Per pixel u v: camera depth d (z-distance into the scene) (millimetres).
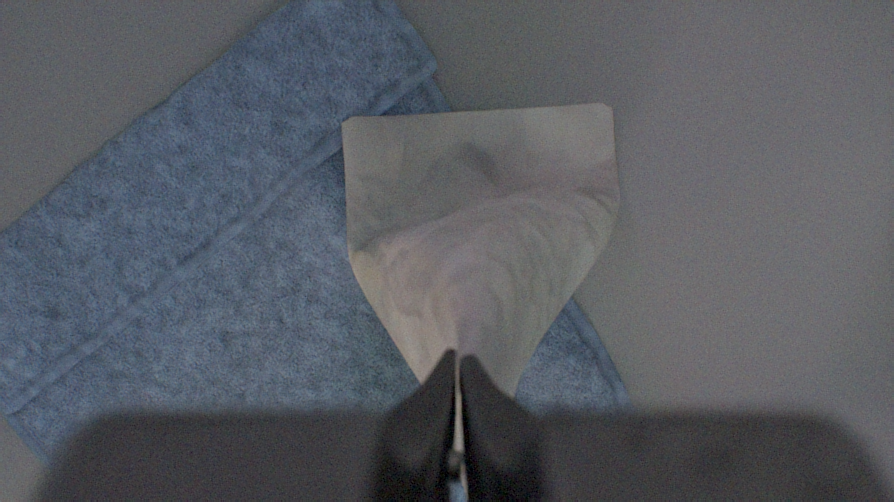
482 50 319
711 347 333
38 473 368
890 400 331
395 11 311
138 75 331
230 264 338
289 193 325
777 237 323
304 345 342
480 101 322
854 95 311
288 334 342
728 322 330
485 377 113
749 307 329
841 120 313
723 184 321
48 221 337
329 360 342
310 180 321
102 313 342
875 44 307
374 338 339
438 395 101
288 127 319
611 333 335
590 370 331
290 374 345
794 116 314
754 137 316
